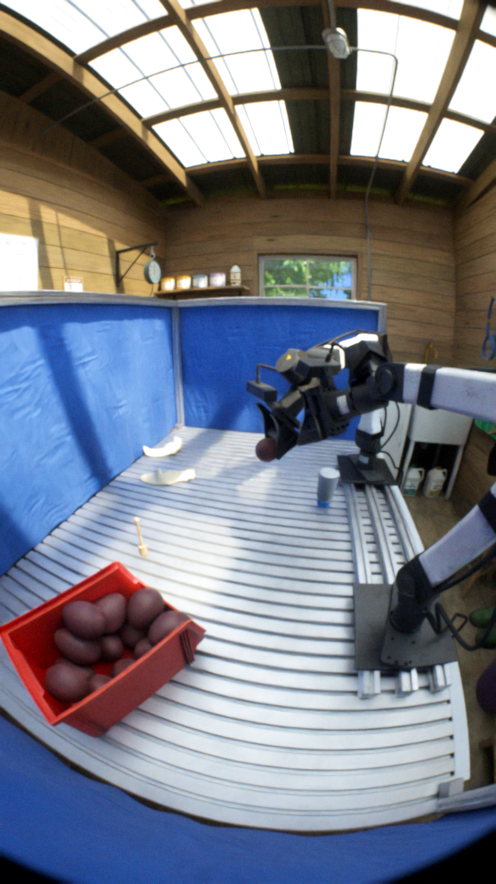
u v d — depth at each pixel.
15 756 0.075
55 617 0.318
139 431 1.103
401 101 0.676
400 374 0.352
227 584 0.537
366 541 0.631
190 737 0.229
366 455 0.876
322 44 0.442
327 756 0.181
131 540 0.660
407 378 0.340
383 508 0.751
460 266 1.638
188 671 0.344
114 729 0.224
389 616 0.372
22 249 1.063
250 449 1.183
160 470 0.941
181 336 1.312
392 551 0.545
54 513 0.681
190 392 1.393
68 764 0.357
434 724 0.175
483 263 1.285
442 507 1.796
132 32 0.357
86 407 0.795
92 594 0.375
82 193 1.332
